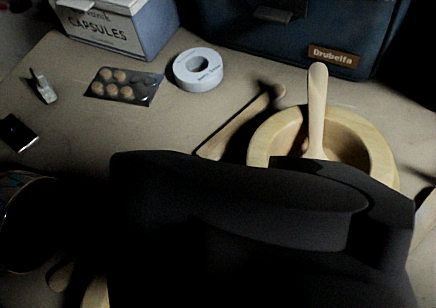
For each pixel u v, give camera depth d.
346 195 0.101
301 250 0.088
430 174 0.288
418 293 0.241
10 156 0.355
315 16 0.311
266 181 0.106
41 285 0.276
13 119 0.376
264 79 0.371
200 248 0.089
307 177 0.117
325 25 0.315
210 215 0.094
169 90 0.379
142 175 0.116
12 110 0.392
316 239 0.085
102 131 0.358
